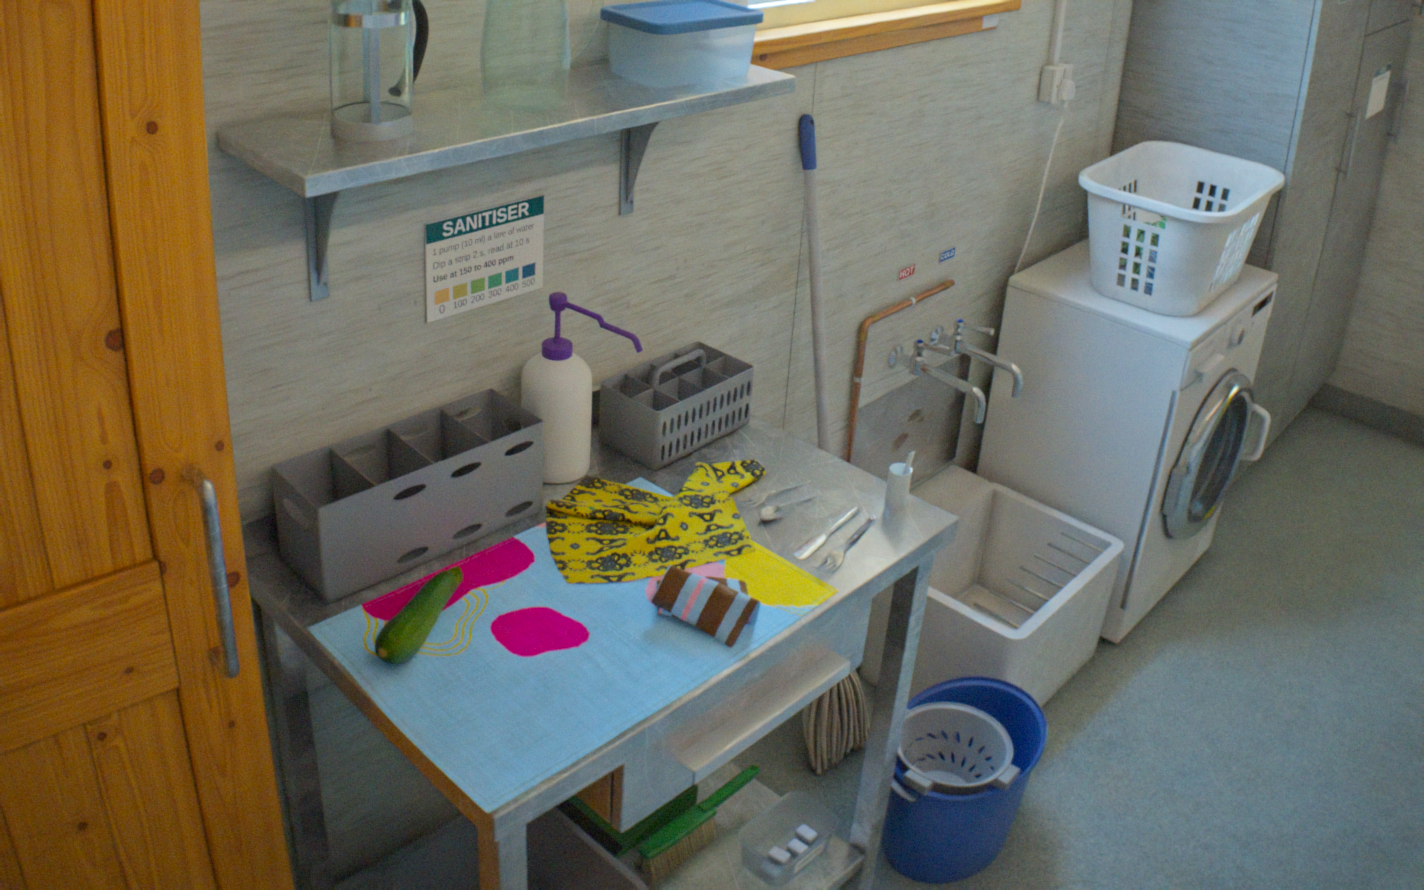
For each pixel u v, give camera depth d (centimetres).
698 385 198.2
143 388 117.5
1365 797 224.4
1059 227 310.2
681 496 174.4
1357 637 276.7
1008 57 269.1
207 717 131.6
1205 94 300.0
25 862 119.4
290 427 157.8
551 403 175.4
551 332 188.5
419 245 166.3
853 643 163.9
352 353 162.4
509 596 153.0
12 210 105.3
